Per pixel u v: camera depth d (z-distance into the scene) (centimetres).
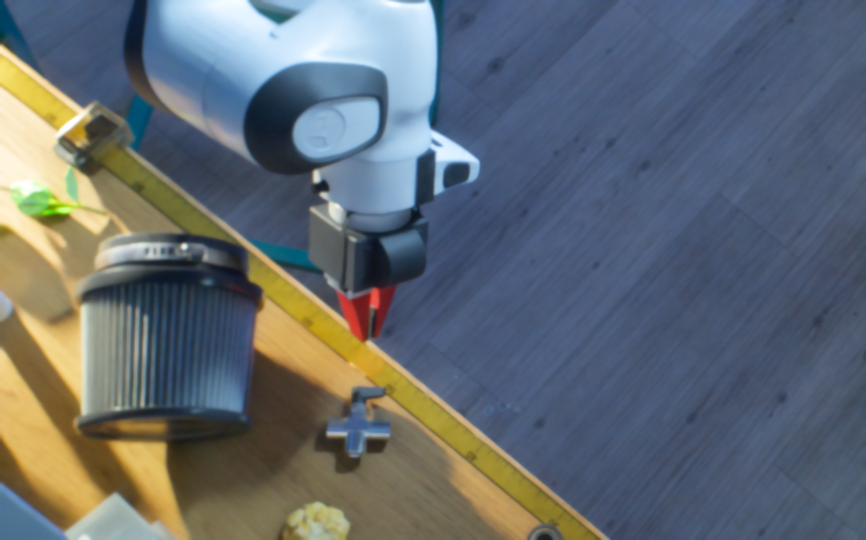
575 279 228.2
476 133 233.2
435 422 124.1
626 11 248.6
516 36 241.5
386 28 97.0
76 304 120.7
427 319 219.8
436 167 107.5
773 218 241.1
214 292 111.3
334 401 122.8
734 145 244.3
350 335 125.1
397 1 97.1
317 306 125.4
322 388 123.0
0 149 123.9
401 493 121.4
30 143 124.7
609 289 229.0
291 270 217.5
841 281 239.9
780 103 249.7
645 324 228.3
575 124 238.2
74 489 115.6
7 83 126.0
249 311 114.5
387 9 96.6
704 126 244.2
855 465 228.5
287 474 119.7
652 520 217.1
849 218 244.7
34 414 116.9
